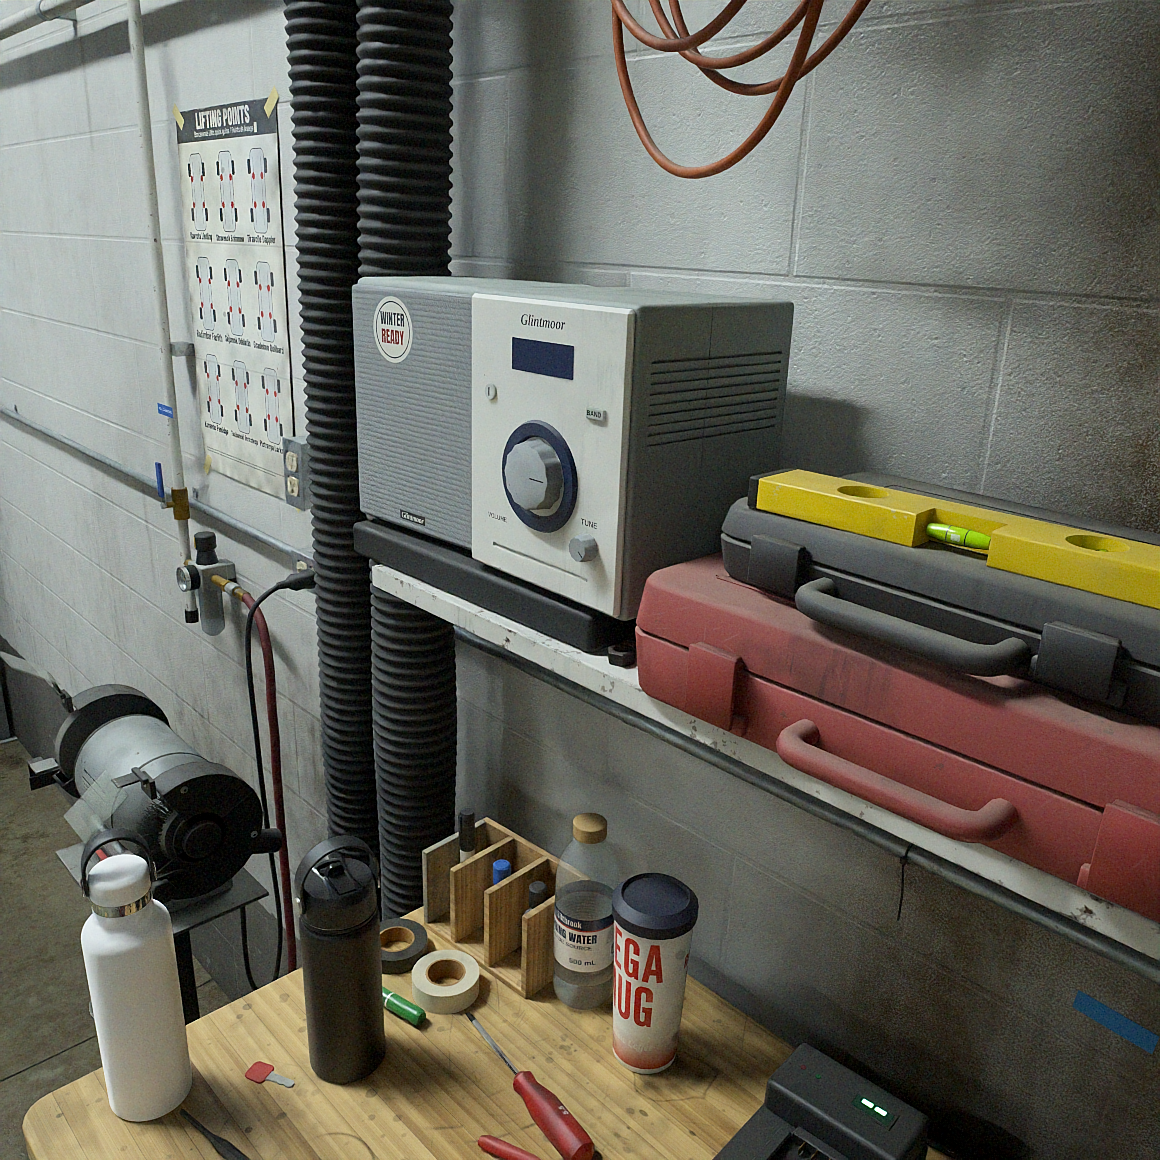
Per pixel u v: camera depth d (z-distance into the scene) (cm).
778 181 86.8
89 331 220.2
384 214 102.0
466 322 86.8
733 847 107.6
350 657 129.1
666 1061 96.0
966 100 73.7
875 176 80.2
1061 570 55.3
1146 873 49.4
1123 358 69.6
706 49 89.2
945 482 81.3
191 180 168.2
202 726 218.9
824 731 63.4
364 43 98.3
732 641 67.4
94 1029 234.4
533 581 85.1
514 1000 104.7
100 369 220.0
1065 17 67.7
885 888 94.0
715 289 94.1
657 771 113.9
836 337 85.8
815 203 84.6
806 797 96.7
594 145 101.3
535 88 105.7
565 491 79.1
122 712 149.3
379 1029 94.3
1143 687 51.5
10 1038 230.5
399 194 101.2
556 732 126.2
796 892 102.3
